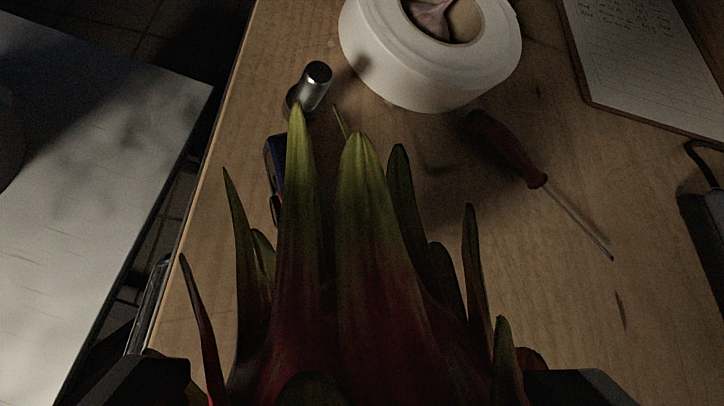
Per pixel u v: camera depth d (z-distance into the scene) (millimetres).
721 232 263
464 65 255
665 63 400
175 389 67
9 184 355
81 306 319
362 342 71
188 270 83
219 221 212
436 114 291
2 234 333
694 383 227
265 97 263
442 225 243
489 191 266
